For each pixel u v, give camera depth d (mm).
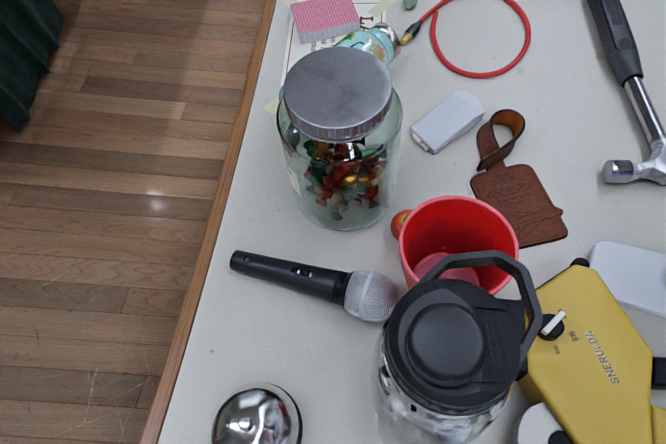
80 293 1569
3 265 1628
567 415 437
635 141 620
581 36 707
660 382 458
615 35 672
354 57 474
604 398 443
